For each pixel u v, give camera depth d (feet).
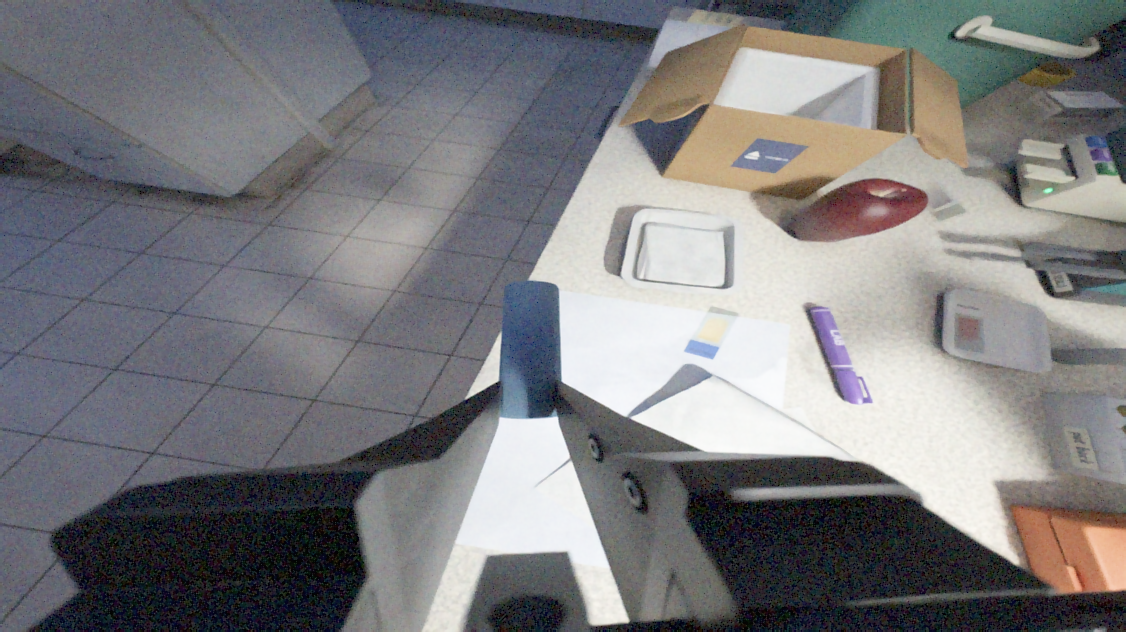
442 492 0.202
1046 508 0.790
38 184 4.339
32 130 3.050
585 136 5.328
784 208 1.211
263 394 3.312
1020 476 0.834
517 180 4.813
